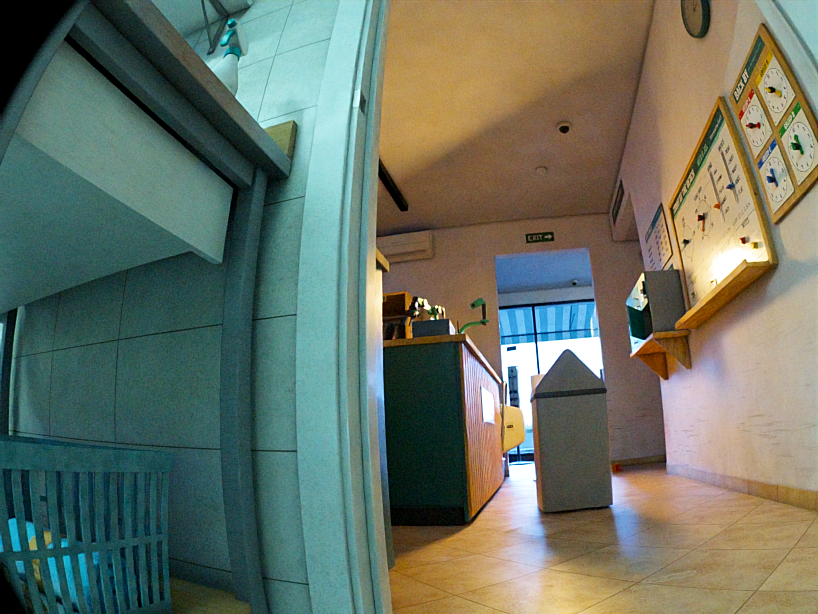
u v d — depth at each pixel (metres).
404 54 2.718
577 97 3.257
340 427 0.623
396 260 5.447
